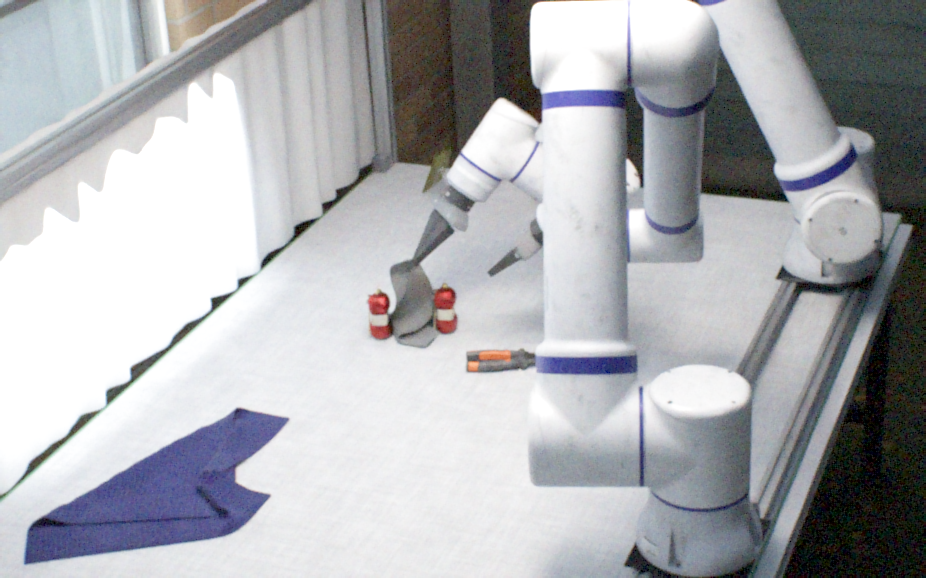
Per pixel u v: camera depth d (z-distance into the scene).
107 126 3.145
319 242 3.975
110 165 3.291
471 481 3.021
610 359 2.621
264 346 3.521
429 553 2.830
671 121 2.778
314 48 4.028
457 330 3.543
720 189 5.954
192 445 3.166
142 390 3.379
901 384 4.680
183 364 3.469
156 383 3.402
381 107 4.314
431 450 3.122
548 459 2.625
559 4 2.669
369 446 3.145
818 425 3.139
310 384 3.367
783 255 3.648
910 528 4.067
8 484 3.071
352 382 3.366
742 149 5.894
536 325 3.545
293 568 2.811
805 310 3.545
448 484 3.016
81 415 3.520
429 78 4.878
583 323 2.629
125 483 3.053
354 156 4.286
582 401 2.616
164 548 2.882
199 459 3.122
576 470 2.631
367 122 4.360
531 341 3.483
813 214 3.329
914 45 5.505
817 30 5.614
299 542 2.878
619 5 2.651
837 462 4.343
